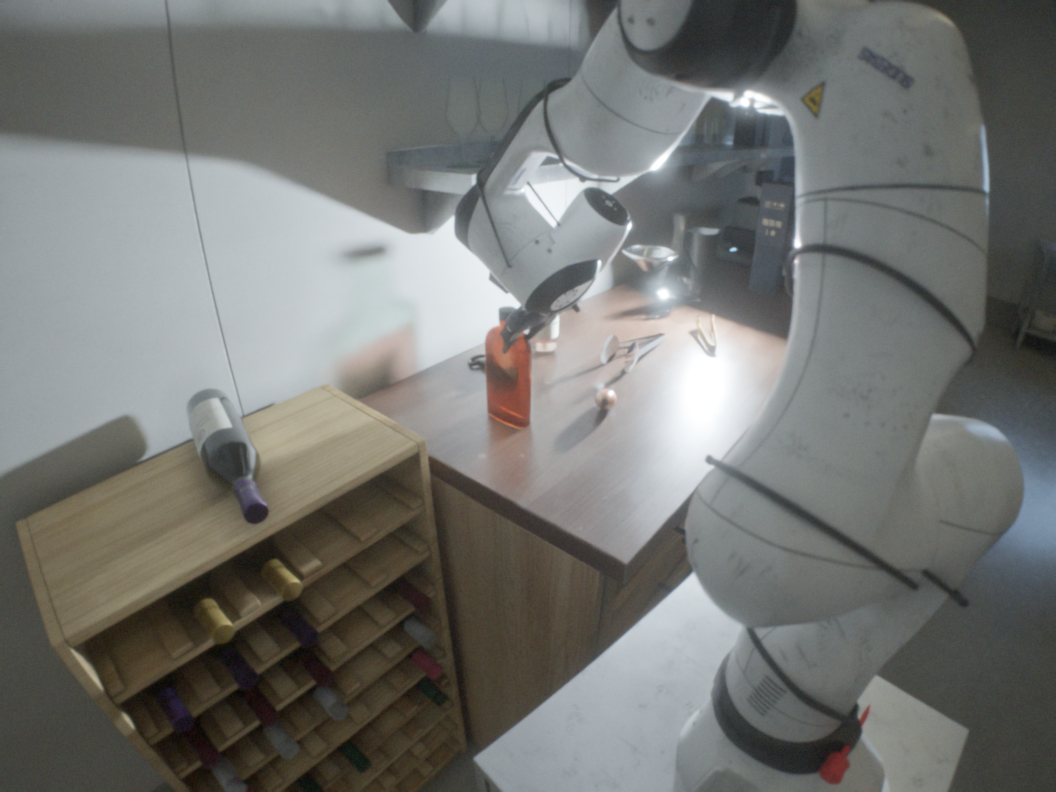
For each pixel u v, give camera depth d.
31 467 0.659
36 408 0.647
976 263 0.238
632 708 0.547
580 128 0.456
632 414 1.037
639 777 0.479
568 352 1.278
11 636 0.678
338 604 0.834
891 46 0.223
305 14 0.762
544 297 0.640
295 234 0.897
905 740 0.483
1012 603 1.661
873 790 0.386
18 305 0.593
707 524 0.290
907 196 0.233
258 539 0.659
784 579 0.256
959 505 0.277
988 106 3.699
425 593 0.985
